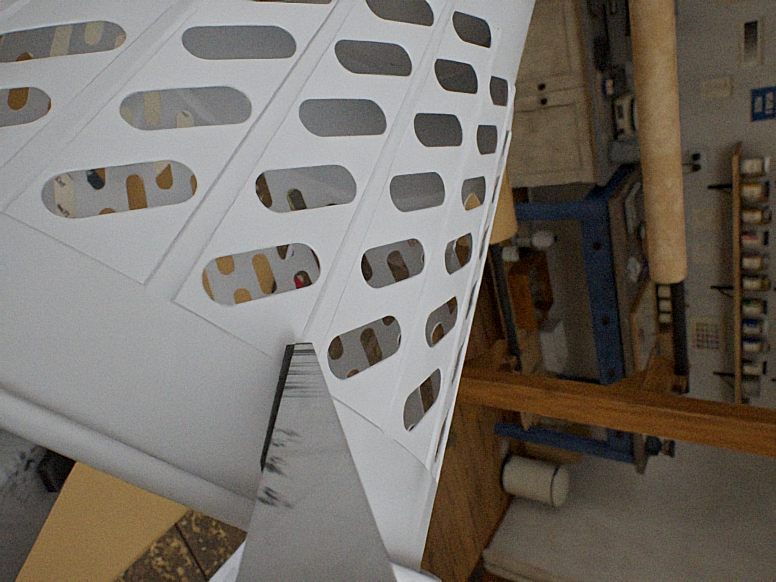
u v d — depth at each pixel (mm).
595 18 2305
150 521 707
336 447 89
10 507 85
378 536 73
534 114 2572
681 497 3444
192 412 106
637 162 2752
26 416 86
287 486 81
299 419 95
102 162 115
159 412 103
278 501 79
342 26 158
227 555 805
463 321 193
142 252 111
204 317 113
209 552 780
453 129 359
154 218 115
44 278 101
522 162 2715
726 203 2796
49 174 110
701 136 2719
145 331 106
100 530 656
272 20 147
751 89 2518
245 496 109
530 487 3499
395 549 147
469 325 225
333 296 133
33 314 98
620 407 1064
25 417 86
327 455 87
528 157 2686
